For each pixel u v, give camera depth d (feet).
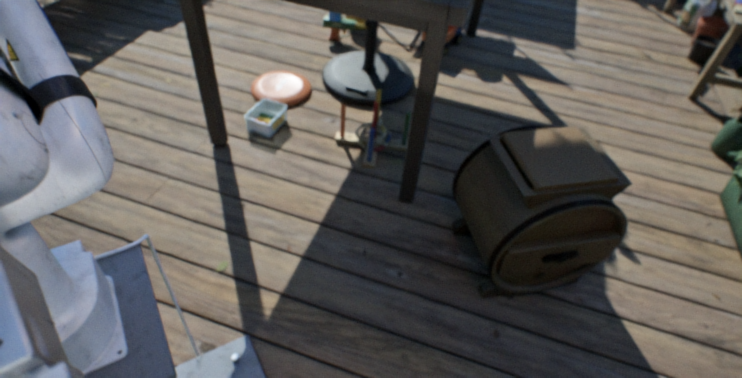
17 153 0.975
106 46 7.355
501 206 4.023
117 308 1.963
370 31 6.579
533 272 4.426
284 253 4.805
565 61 8.094
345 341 4.176
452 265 4.870
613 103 7.262
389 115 6.614
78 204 5.061
